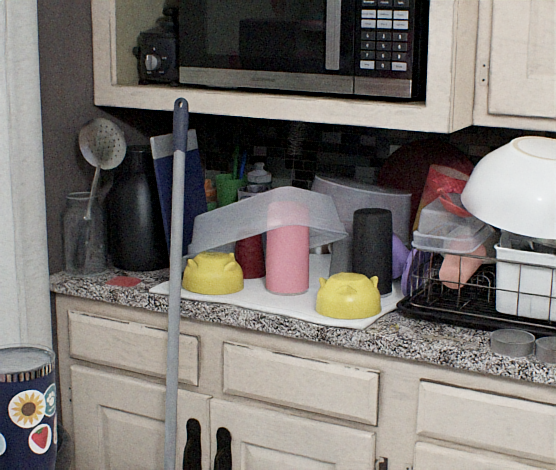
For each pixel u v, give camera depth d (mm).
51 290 2159
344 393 1873
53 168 2136
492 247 1952
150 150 2156
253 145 2584
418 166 2362
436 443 1833
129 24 2230
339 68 1906
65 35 2113
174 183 1983
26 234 2074
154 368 2073
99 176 2278
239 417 2003
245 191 2443
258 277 2135
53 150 2129
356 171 2464
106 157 2104
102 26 2165
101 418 2187
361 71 1922
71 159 2184
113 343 2111
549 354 1682
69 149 2174
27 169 2049
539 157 1752
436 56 1834
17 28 1970
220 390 2037
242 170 2503
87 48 2181
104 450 2204
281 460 1981
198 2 2054
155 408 2100
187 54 2094
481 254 1898
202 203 2223
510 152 1784
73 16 2126
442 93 1844
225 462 2041
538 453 1723
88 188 2249
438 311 1935
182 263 2101
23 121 2021
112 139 2087
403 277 1946
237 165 2533
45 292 2141
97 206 2176
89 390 2176
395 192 2182
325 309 1885
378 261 1985
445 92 1841
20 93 2004
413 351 1786
